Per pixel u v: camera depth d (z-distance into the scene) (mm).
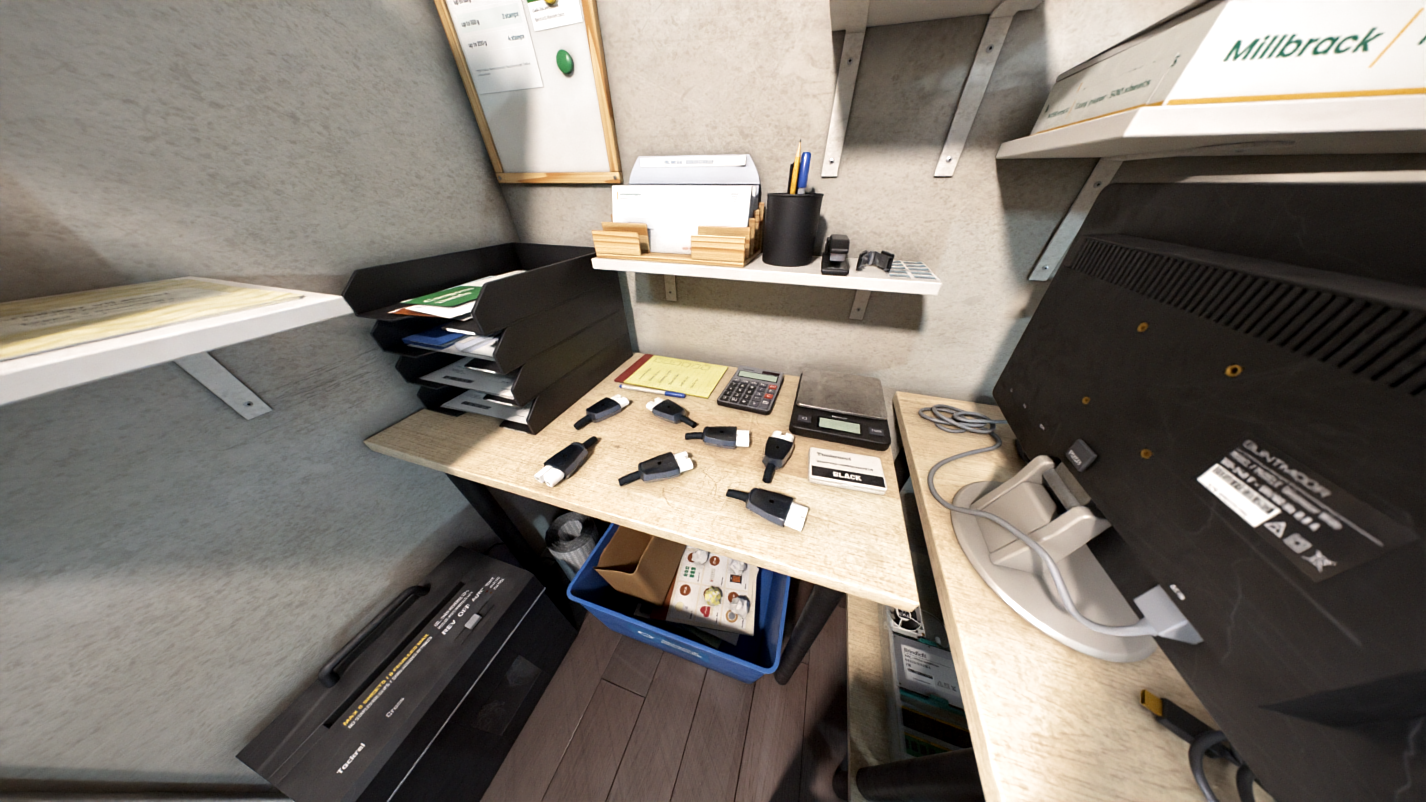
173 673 402
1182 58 221
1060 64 373
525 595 657
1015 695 266
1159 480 221
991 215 469
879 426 525
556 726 749
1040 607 311
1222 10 202
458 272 601
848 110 444
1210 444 196
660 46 466
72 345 205
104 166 308
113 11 299
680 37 454
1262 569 167
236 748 467
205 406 386
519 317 465
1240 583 175
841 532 390
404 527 623
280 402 442
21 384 182
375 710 489
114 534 348
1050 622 301
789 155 497
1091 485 273
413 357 505
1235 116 216
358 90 454
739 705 780
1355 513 141
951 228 492
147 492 362
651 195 521
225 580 427
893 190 485
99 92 300
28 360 188
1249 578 172
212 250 371
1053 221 453
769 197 459
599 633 904
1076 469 290
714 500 429
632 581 792
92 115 299
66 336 213
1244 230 215
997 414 591
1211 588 186
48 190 288
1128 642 288
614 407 575
